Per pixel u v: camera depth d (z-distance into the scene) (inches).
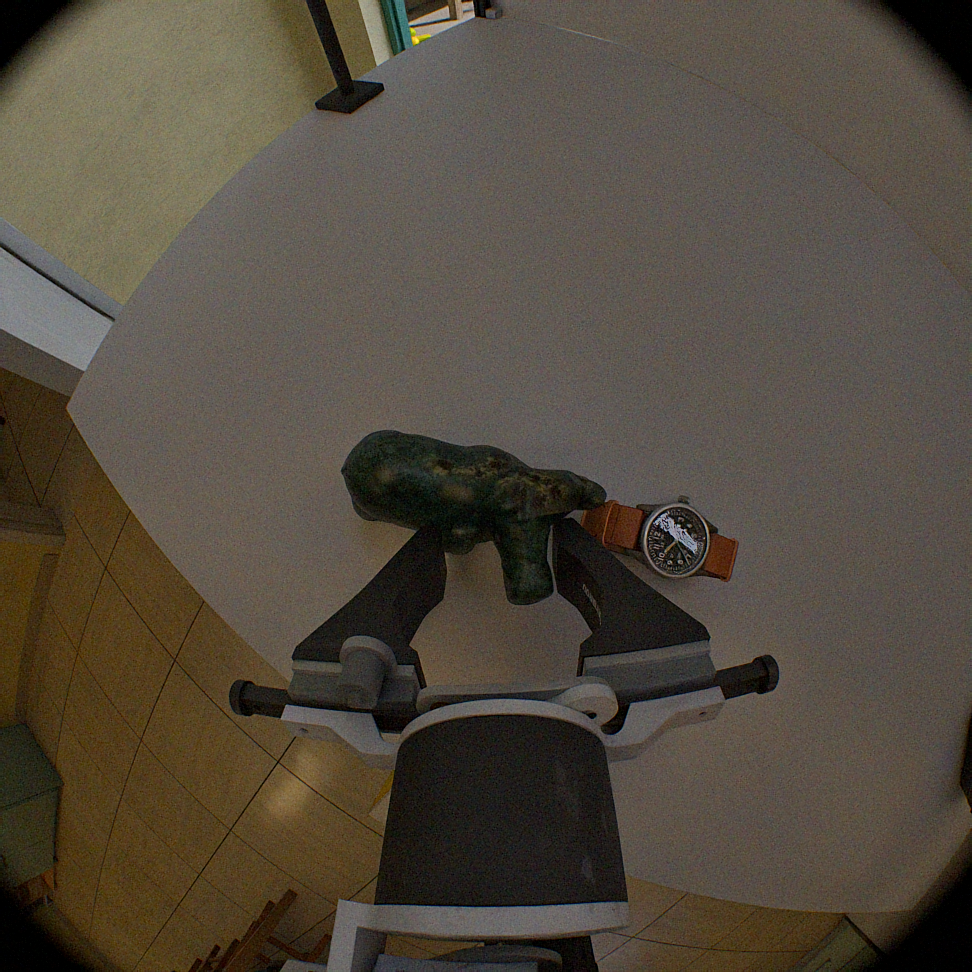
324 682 4.58
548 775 2.85
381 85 13.11
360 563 10.26
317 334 11.37
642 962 28.49
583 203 11.57
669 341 10.63
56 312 19.12
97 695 40.06
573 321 10.89
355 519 10.44
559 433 10.43
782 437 9.99
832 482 9.66
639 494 10.06
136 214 31.47
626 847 8.45
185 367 11.64
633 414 10.38
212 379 11.46
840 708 8.49
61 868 32.68
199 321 11.90
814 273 10.74
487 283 11.24
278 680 39.35
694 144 11.94
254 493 10.75
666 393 10.41
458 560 10.12
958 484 9.04
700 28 9.98
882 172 10.02
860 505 9.46
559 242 11.34
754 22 7.78
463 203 11.82
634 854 8.37
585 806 2.67
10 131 9.88
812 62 7.75
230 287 12.01
